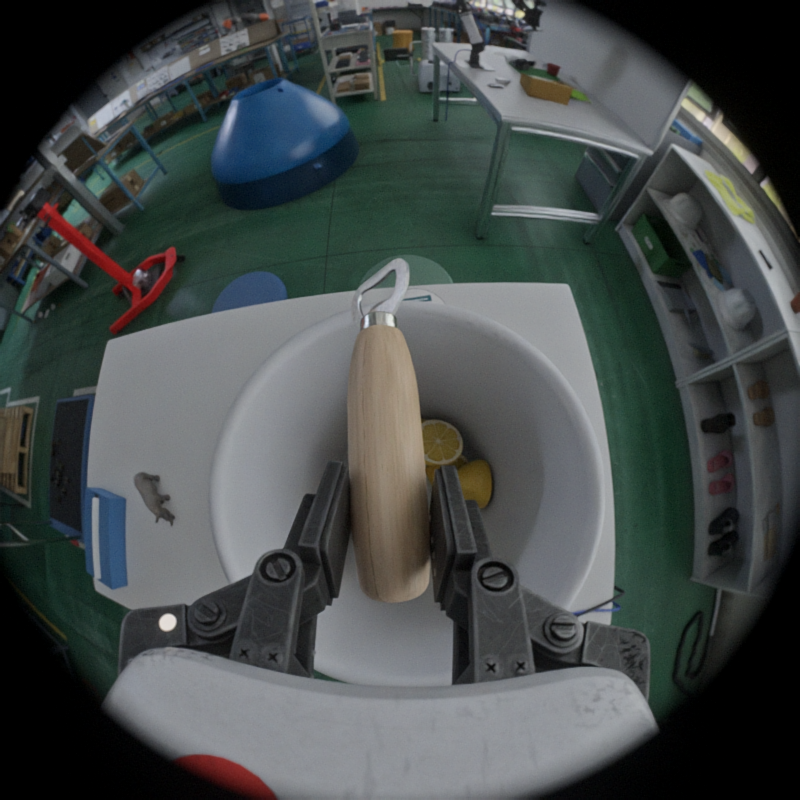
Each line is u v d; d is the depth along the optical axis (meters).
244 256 1.546
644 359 1.209
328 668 0.146
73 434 1.122
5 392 1.597
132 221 1.911
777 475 0.573
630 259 1.383
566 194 1.552
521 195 1.551
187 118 2.742
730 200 0.584
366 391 0.108
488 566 0.063
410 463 0.100
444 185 1.599
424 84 2.001
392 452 0.099
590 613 0.353
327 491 0.084
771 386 0.667
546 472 0.231
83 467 1.067
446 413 0.406
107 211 1.653
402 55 1.932
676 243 1.175
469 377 0.276
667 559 0.923
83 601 0.991
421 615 0.229
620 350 1.232
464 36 2.559
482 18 1.544
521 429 0.261
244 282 0.934
